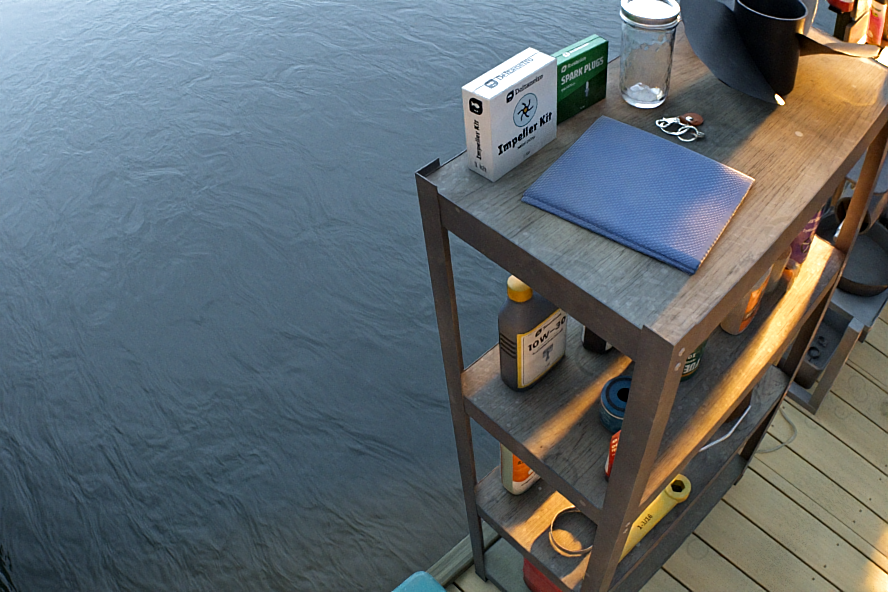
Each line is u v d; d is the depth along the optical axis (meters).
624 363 1.097
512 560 1.701
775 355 1.097
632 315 0.650
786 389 1.493
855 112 0.834
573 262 0.701
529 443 1.022
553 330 1.022
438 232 0.838
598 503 0.947
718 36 0.817
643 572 1.636
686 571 1.704
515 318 0.960
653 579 1.704
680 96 0.876
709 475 1.370
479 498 1.399
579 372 1.096
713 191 0.739
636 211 0.729
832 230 1.918
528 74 0.737
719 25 0.824
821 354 2.092
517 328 0.965
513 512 1.371
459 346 1.072
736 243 0.697
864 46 0.821
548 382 1.089
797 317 1.116
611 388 0.993
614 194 0.749
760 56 0.825
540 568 1.316
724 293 0.656
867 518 1.698
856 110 0.837
